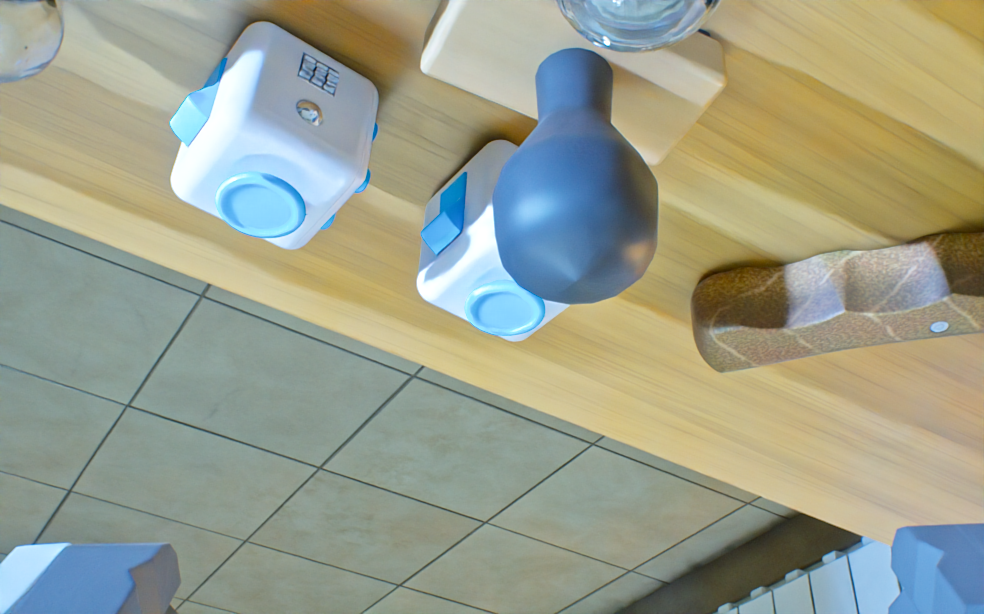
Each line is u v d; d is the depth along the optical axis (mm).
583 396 340
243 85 216
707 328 281
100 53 242
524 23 210
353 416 1715
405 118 253
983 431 345
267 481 1887
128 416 1739
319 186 225
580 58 212
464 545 2048
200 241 290
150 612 104
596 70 211
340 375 1628
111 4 232
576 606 2241
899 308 270
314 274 299
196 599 2286
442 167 265
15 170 272
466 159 263
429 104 250
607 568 2099
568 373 330
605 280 187
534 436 1739
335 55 240
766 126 251
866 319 272
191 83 248
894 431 348
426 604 2263
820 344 281
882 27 229
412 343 321
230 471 1864
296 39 232
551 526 1975
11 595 97
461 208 248
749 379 329
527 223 182
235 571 2173
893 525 396
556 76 210
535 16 208
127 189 275
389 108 251
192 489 1918
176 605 2313
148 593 103
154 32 237
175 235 288
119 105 254
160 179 272
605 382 333
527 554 2066
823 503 385
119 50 241
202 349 1590
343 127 227
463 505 1926
